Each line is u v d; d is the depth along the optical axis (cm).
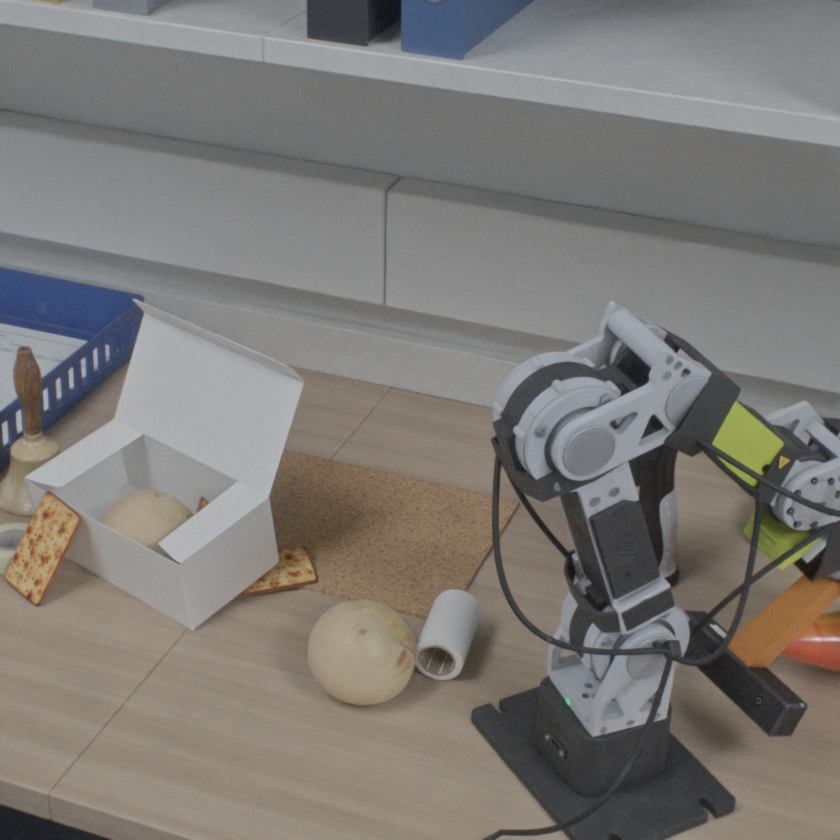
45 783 122.6
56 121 177.4
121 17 133.7
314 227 167.5
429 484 159.2
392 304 168.4
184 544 136.4
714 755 126.9
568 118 157.0
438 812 120.9
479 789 123.1
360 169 167.9
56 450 154.1
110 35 134.8
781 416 119.8
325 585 144.4
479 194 162.2
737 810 121.7
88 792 121.8
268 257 171.3
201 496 148.4
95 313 183.5
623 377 109.0
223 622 140.1
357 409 172.5
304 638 138.5
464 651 133.1
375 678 128.4
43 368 176.9
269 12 135.5
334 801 121.6
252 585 143.8
